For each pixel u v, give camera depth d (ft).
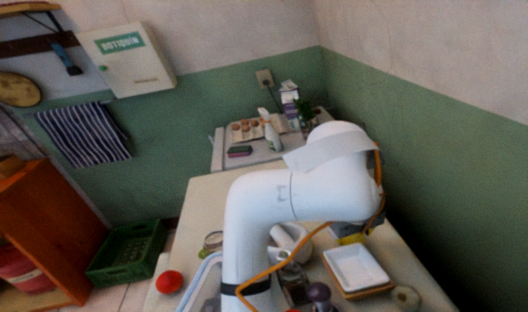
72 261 6.073
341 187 1.175
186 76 5.640
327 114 5.428
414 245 4.239
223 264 1.264
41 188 5.905
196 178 4.191
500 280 2.578
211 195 3.722
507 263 2.392
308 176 1.245
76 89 5.650
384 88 3.329
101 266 6.516
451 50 2.113
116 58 5.010
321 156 1.279
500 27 1.703
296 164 1.305
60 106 5.793
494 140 2.007
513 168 1.944
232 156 4.613
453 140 2.425
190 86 5.738
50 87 5.610
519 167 1.897
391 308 2.086
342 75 4.679
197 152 6.475
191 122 6.112
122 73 5.132
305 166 1.284
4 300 6.285
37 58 5.360
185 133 6.228
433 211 3.242
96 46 4.907
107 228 7.361
